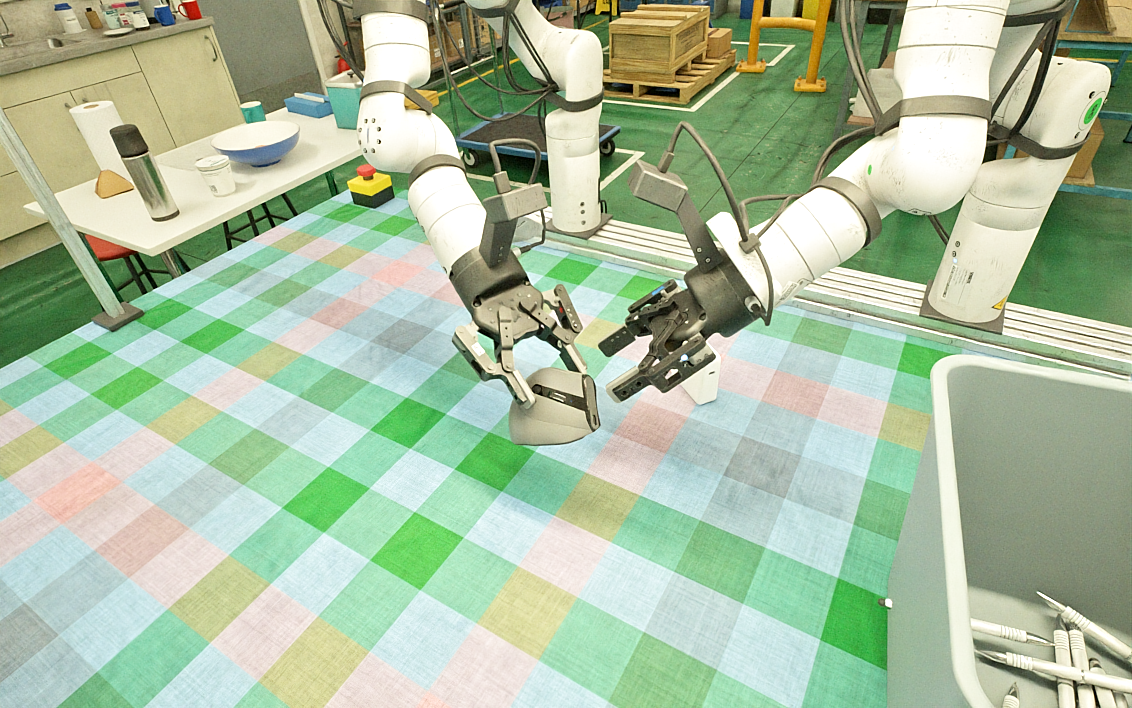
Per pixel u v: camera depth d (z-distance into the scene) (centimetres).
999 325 85.6
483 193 365.2
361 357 96.4
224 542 70.6
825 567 63.6
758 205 331.1
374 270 117.5
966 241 81.8
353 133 235.2
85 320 281.3
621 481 74.0
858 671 55.4
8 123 88.3
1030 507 52.8
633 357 92.3
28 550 71.4
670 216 327.2
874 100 54.2
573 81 97.6
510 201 53.1
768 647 57.6
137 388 93.7
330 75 525.5
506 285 64.5
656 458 76.5
